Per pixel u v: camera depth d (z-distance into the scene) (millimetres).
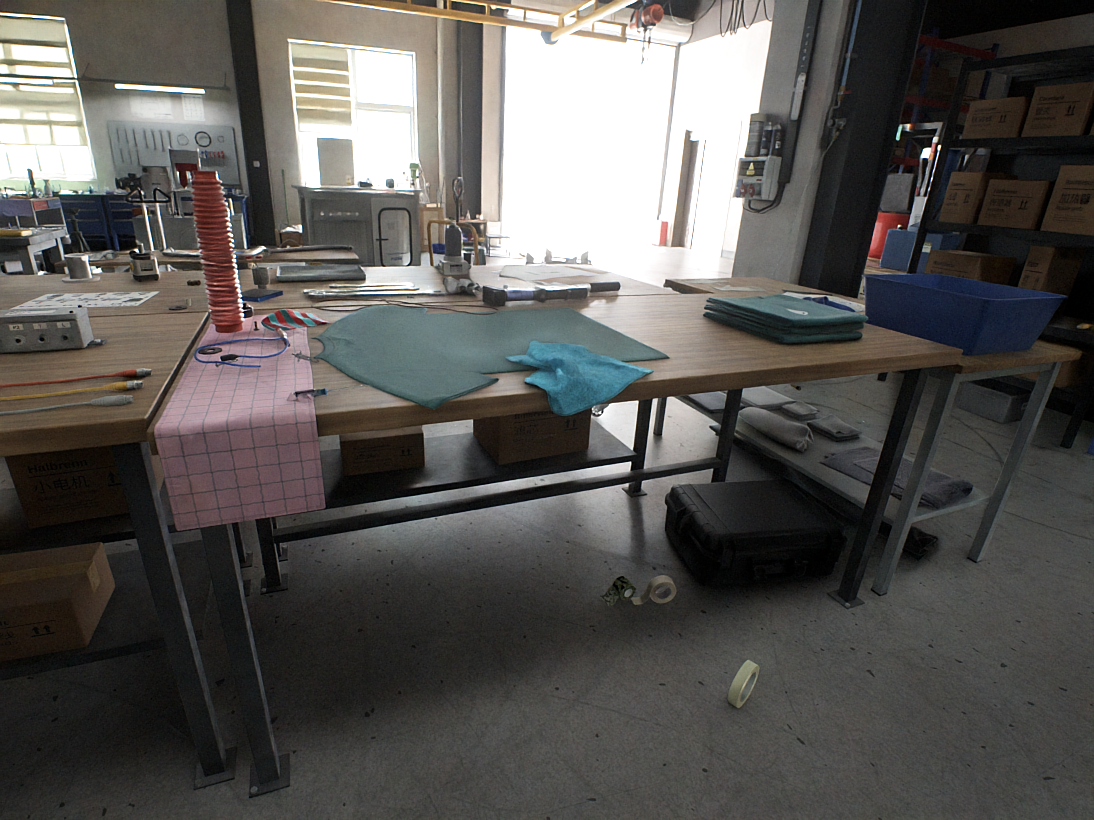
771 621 1684
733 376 1161
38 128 8339
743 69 9953
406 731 1298
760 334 1452
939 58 9374
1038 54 2880
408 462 2086
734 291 2413
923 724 1360
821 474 2028
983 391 3359
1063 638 1646
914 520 1780
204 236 1189
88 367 1026
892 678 1492
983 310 1486
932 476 2013
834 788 1204
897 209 7519
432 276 2138
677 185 12039
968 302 1513
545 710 1368
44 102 8257
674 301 1863
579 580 1830
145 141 8845
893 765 1257
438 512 1850
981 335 1527
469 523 2109
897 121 3374
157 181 6303
